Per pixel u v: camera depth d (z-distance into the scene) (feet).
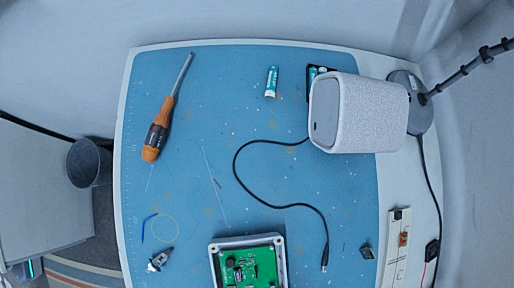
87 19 0.674
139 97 0.872
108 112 1.958
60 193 2.330
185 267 0.752
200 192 0.824
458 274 0.683
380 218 0.886
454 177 0.914
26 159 1.610
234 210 0.825
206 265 0.765
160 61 0.917
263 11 0.876
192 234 0.786
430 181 0.963
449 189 0.951
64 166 2.521
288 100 0.942
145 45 1.021
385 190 0.917
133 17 0.777
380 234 0.870
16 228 1.176
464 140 0.834
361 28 0.959
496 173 0.563
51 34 0.641
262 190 0.852
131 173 0.804
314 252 0.820
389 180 0.930
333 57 1.024
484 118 0.658
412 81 0.991
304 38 1.096
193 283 0.740
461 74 0.586
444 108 0.996
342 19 0.906
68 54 0.867
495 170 0.572
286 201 0.853
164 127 0.803
